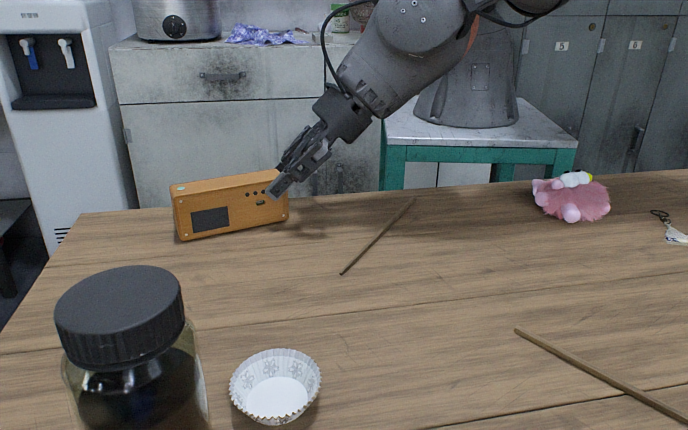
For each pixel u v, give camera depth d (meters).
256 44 1.505
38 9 1.412
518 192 0.782
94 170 1.647
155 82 1.469
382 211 0.713
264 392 0.399
